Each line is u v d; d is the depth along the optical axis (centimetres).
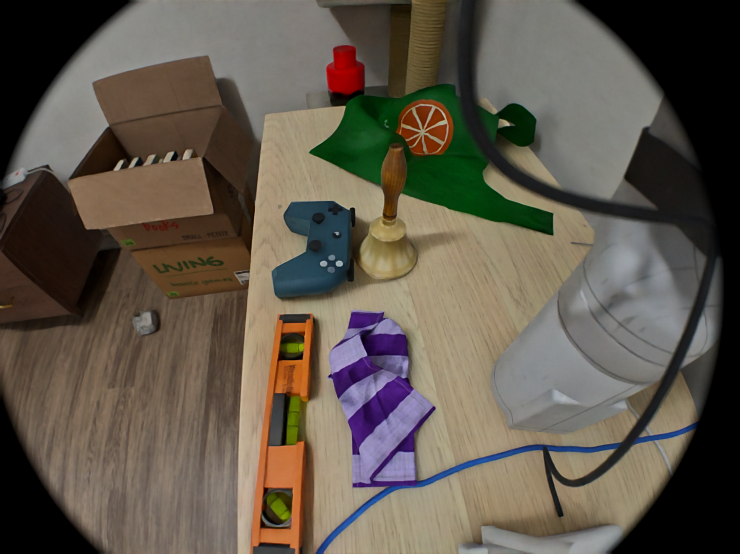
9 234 82.7
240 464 28.5
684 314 13.4
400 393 31.6
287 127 62.6
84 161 84.4
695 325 9.7
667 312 13.7
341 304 38.3
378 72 102.3
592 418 23.8
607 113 40.9
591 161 46.1
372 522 25.6
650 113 33.4
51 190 103.0
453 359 33.9
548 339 21.6
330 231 39.8
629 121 37.4
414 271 40.8
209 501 87.3
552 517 24.9
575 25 41.3
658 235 14.2
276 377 31.9
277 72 98.3
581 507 25.1
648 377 16.5
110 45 80.5
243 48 90.6
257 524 24.3
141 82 87.3
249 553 24.3
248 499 26.8
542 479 26.8
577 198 9.0
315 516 26.0
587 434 28.7
